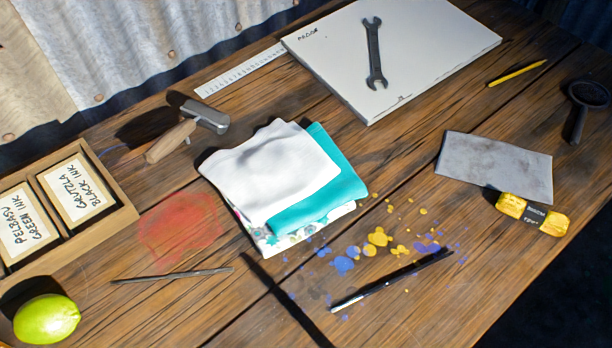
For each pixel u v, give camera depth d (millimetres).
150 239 668
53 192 681
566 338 1444
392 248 664
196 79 854
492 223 690
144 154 686
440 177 736
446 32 916
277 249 644
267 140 756
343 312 610
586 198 718
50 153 753
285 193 676
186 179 728
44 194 691
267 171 703
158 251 657
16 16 702
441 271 646
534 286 1538
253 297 621
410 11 952
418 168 747
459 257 658
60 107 827
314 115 808
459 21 935
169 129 785
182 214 692
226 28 963
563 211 704
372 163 750
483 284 636
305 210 670
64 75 801
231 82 849
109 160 747
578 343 1437
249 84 849
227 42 991
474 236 678
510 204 684
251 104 821
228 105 819
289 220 656
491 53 904
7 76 738
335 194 682
